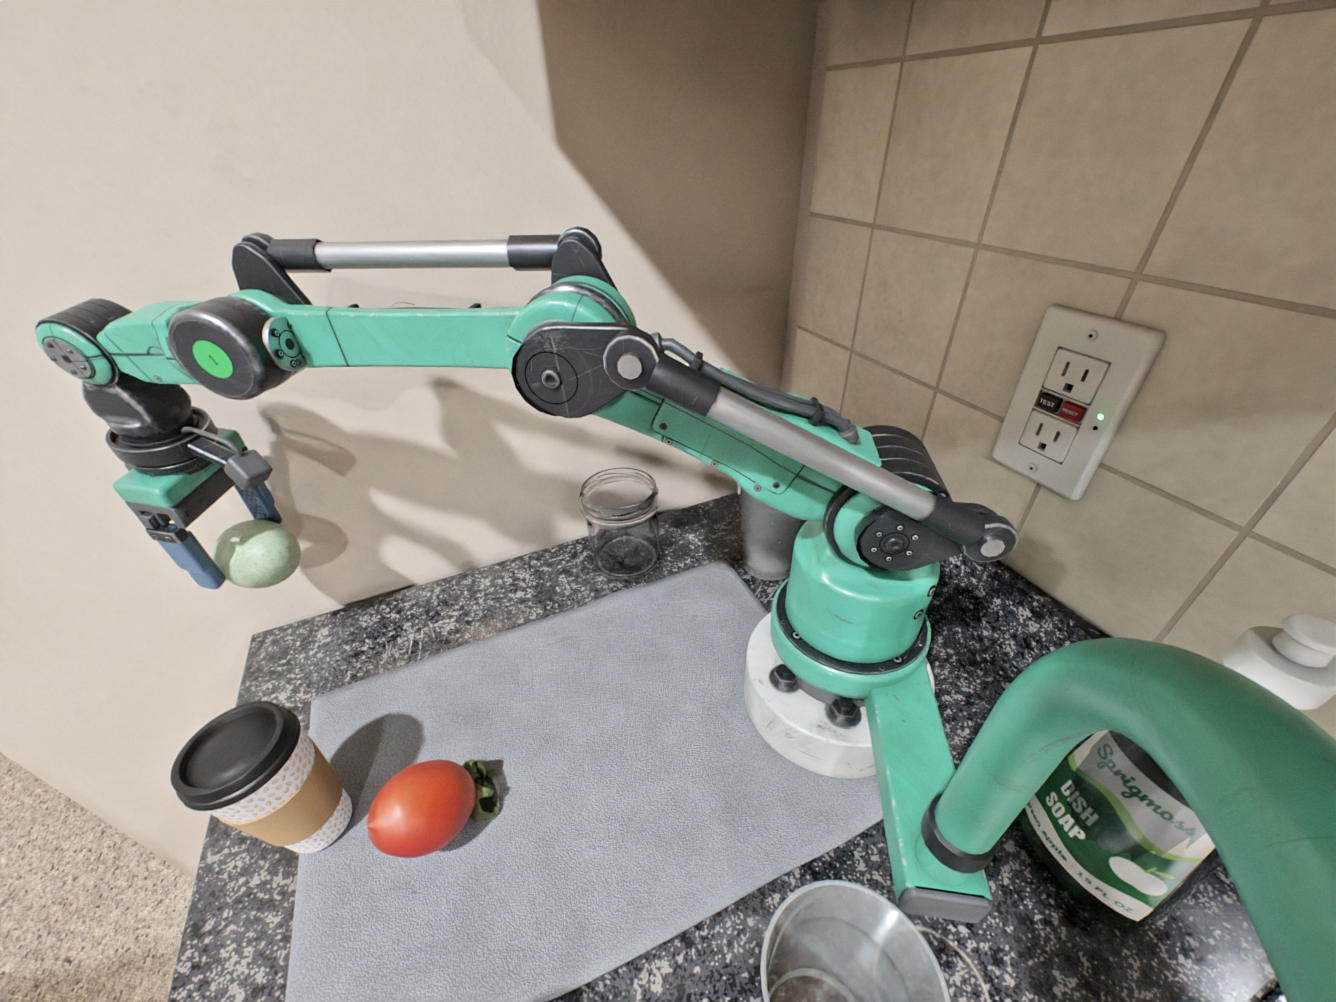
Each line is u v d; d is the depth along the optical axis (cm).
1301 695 21.5
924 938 32.0
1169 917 32.5
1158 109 27.3
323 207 39.7
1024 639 42.1
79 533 44.6
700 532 63.9
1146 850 28.3
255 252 31.3
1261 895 8.4
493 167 42.6
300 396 45.8
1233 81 24.7
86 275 36.6
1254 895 8.5
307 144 37.5
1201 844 26.3
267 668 49.8
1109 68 28.6
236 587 52.5
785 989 30.4
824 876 34.8
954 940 31.9
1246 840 8.8
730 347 60.8
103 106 32.9
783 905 33.6
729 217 52.6
